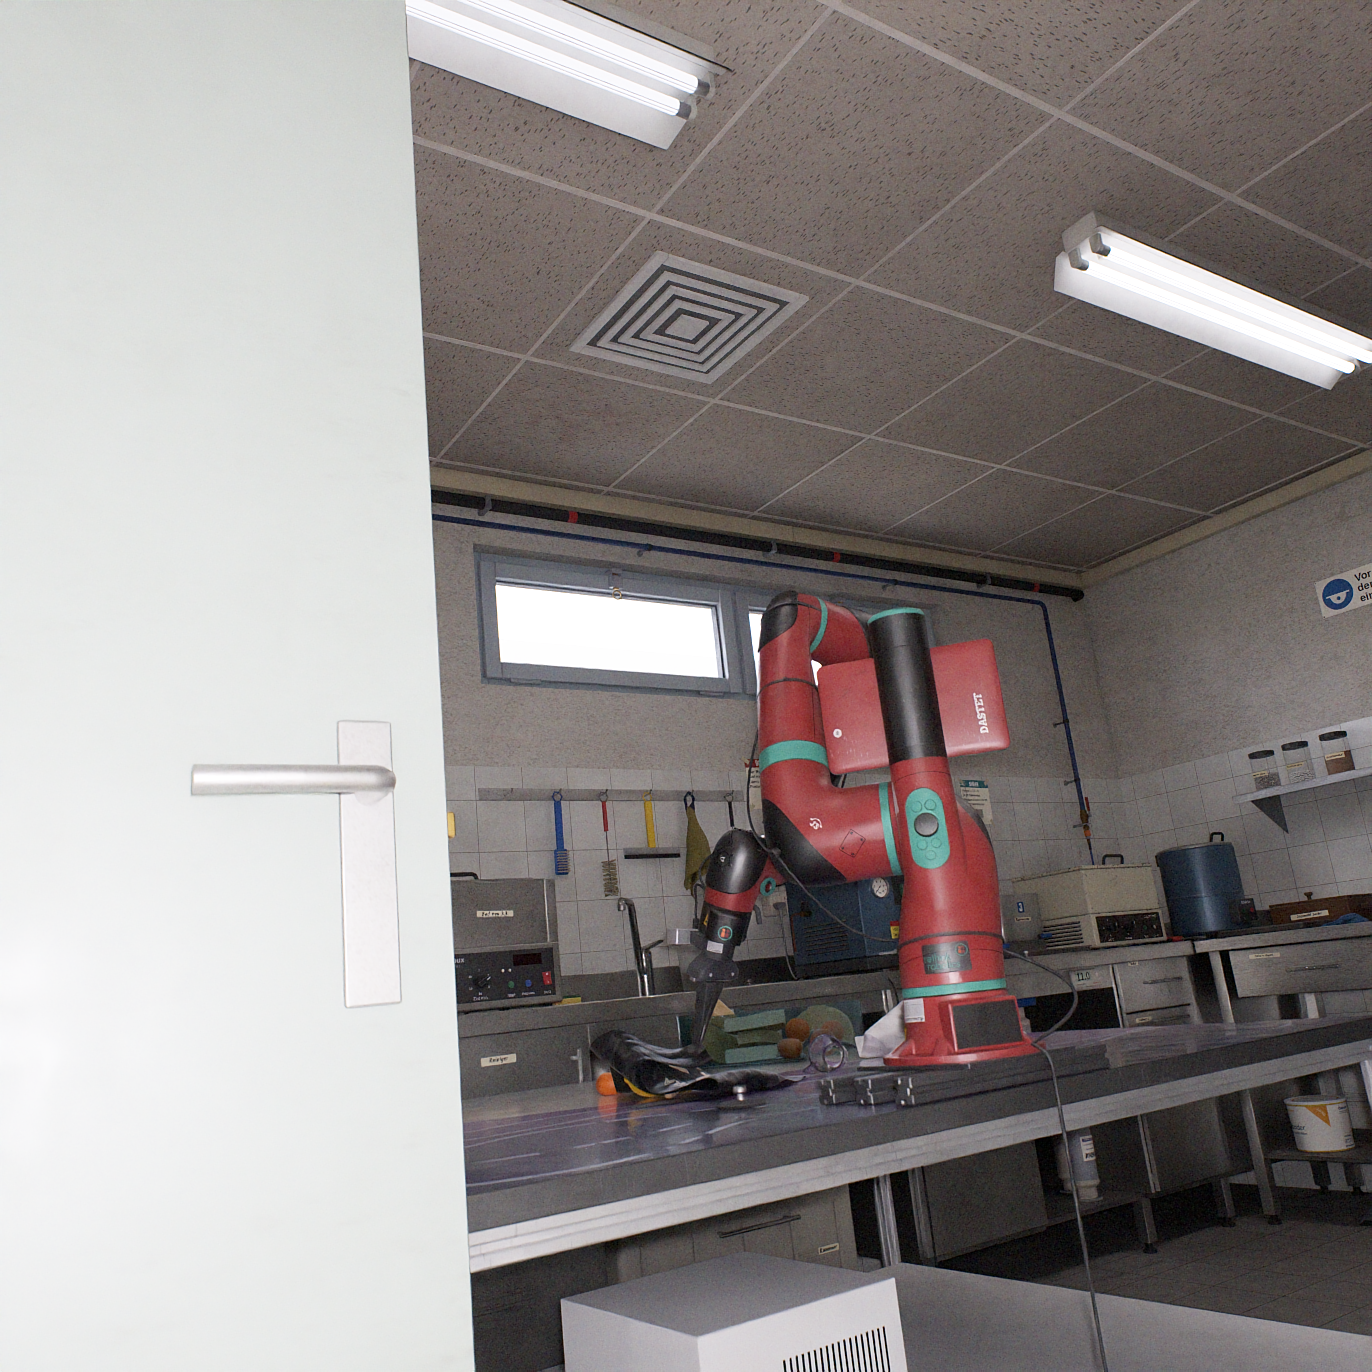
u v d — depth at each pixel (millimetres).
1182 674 4814
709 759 3890
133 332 874
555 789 3540
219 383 897
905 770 1611
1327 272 3059
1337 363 3341
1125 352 3355
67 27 914
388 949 838
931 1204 3146
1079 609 5214
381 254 1000
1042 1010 4026
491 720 3494
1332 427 4002
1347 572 4279
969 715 1656
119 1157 727
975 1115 1398
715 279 2784
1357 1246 3416
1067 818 4788
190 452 871
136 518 838
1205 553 4759
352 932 828
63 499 817
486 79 1999
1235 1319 2128
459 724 3434
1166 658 4880
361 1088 809
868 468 3931
